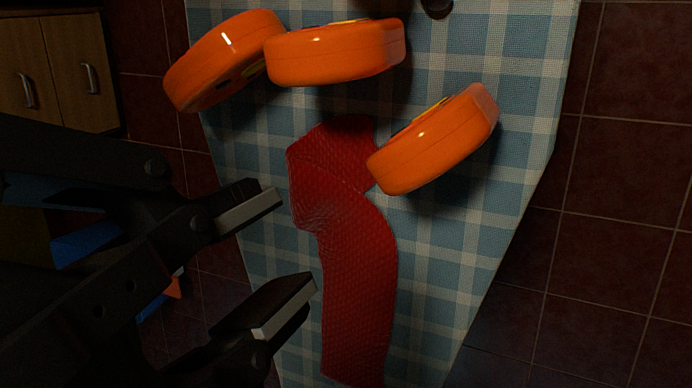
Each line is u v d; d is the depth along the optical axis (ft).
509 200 1.402
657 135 3.690
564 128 3.945
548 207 4.231
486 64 1.294
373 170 1.108
